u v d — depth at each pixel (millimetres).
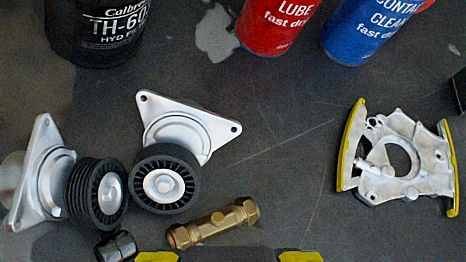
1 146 448
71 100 482
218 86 531
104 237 435
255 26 524
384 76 595
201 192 478
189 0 567
